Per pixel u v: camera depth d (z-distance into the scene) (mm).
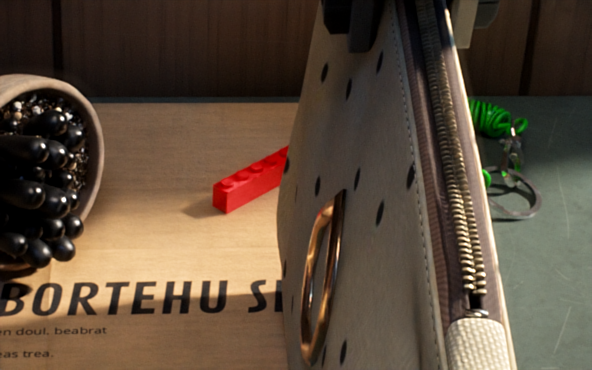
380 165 375
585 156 658
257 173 609
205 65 679
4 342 532
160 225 594
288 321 497
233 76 683
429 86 361
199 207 605
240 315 551
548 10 679
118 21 664
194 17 666
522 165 650
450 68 365
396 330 334
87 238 584
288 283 503
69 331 539
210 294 560
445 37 377
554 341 554
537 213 621
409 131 355
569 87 702
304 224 463
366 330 354
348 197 405
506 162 630
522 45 688
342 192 407
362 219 381
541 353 548
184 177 622
